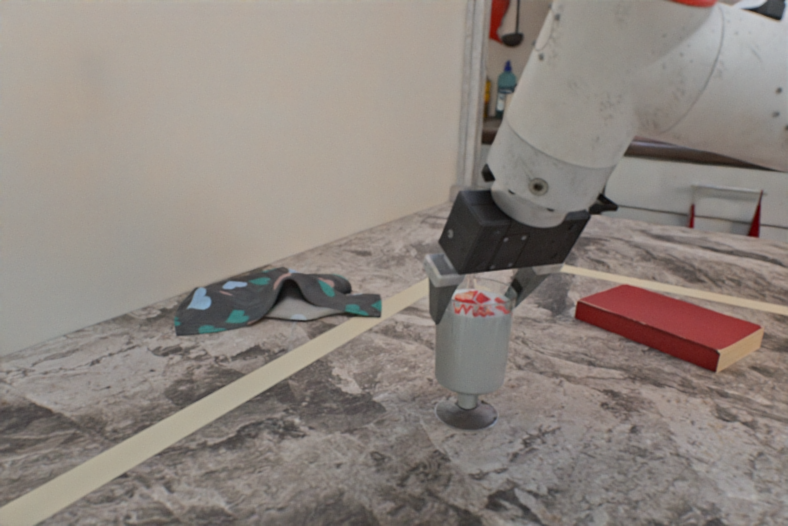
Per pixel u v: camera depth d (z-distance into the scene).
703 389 0.584
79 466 0.444
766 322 0.753
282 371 0.593
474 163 1.405
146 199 0.712
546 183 0.364
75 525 0.388
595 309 0.719
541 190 0.367
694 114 0.328
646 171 1.676
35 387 0.551
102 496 0.414
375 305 0.748
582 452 0.479
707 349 0.619
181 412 0.517
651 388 0.582
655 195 1.680
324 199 1.007
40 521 0.390
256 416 0.515
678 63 0.311
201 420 0.507
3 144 0.566
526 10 2.292
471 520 0.402
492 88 2.450
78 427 0.492
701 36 0.309
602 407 0.546
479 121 1.386
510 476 0.448
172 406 0.526
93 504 0.407
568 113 0.334
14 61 0.560
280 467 0.450
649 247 1.076
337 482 0.436
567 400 0.556
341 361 0.617
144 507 0.405
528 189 0.371
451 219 0.421
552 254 0.448
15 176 0.581
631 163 1.691
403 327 0.704
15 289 0.603
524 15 2.301
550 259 0.452
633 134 0.352
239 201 0.841
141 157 0.695
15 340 0.614
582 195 0.372
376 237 1.085
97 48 0.625
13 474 0.434
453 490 0.431
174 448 0.469
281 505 0.411
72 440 0.475
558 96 0.333
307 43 0.894
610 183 1.737
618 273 0.925
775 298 0.839
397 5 1.074
